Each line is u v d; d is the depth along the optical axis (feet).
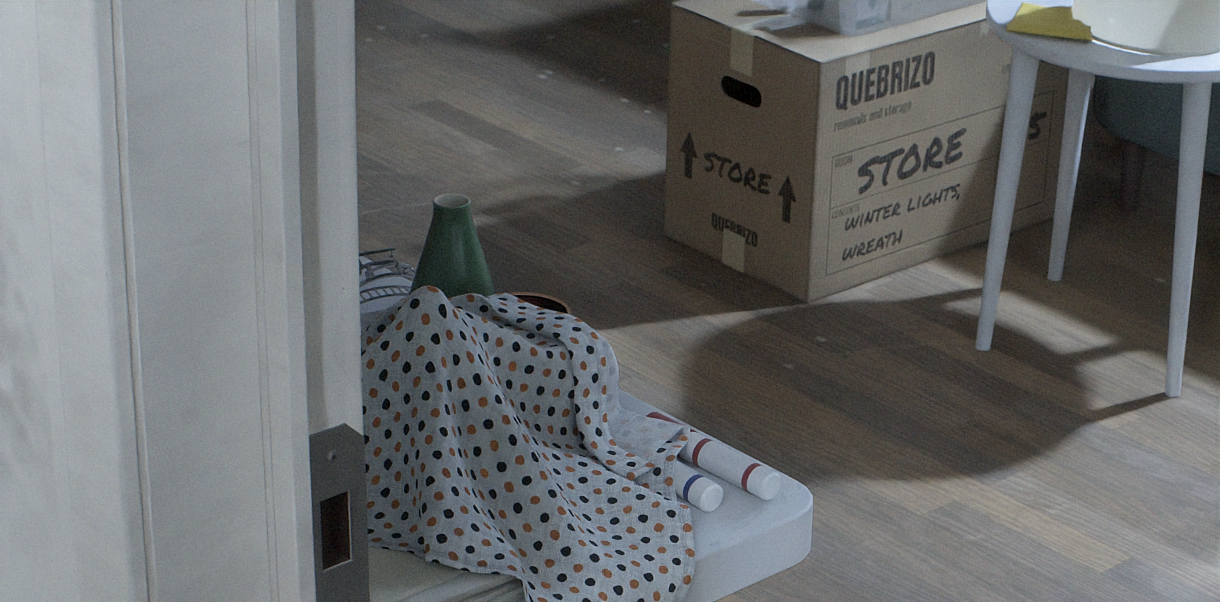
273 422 4.714
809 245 13.964
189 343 4.554
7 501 4.995
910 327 13.962
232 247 4.544
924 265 14.629
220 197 4.485
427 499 6.615
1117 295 14.484
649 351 13.516
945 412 13.185
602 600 6.734
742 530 7.075
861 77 13.745
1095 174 15.908
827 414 13.078
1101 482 12.700
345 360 4.799
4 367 4.836
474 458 6.818
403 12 17.501
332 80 4.539
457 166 15.357
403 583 6.496
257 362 4.679
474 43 17.080
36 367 4.750
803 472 12.570
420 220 14.685
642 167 15.516
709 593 7.023
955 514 12.340
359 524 4.967
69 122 4.331
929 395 13.326
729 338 13.703
